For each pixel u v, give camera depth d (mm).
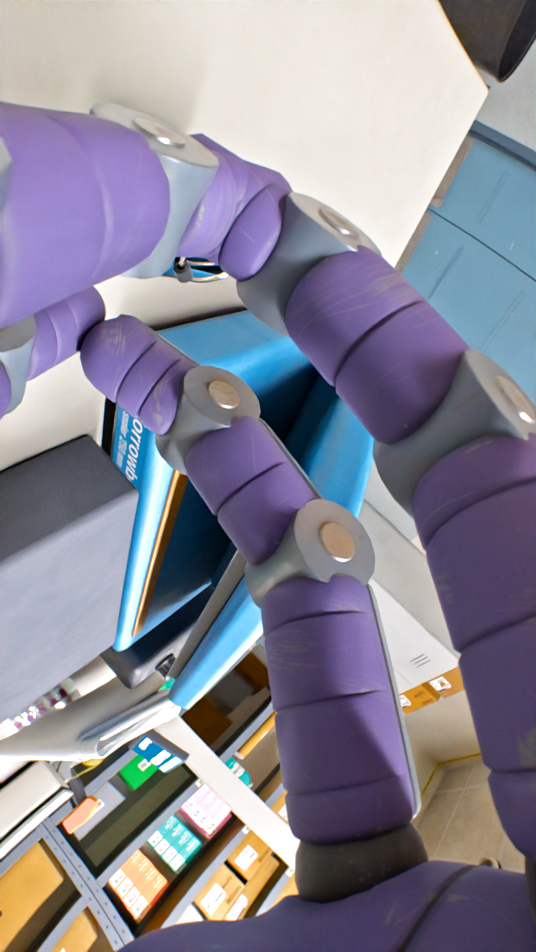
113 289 159
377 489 2569
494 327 1840
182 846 2054
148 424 98
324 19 128
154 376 92
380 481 2530
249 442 91
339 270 61
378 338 59
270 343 206
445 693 2375
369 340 59
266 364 205
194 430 93
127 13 91
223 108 130
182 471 102
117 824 2333
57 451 196
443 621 2251
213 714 2678
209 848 2387
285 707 72
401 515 2531
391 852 54
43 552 168
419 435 60
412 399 58
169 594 377
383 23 146
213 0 102
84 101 99
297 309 66
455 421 55
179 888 2123
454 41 183
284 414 272
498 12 1074
